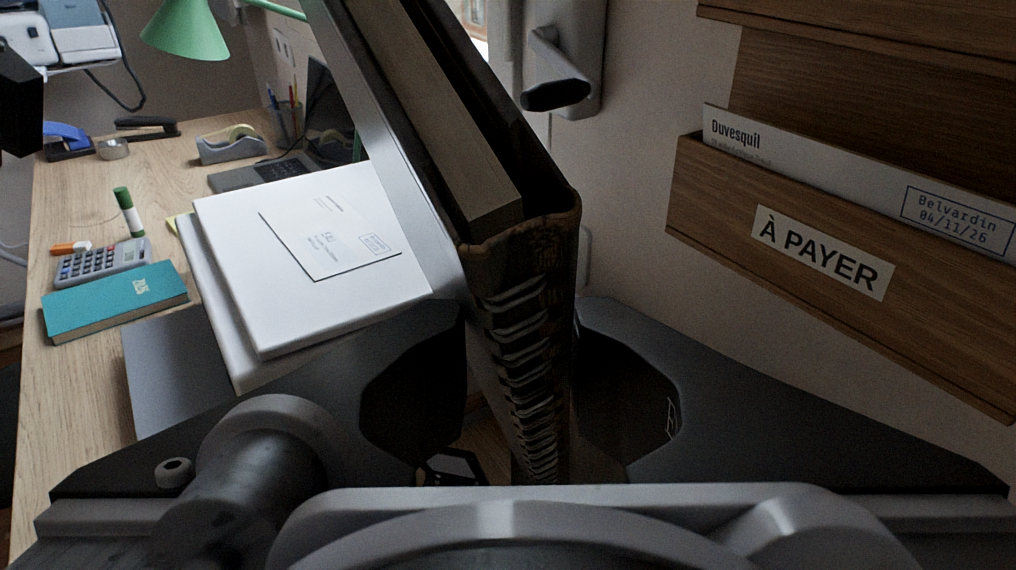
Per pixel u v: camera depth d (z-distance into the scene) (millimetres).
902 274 363
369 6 106
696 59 517
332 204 867
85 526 68
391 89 98
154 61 2064
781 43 438
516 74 748
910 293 363
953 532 66
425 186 85
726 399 91
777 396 92
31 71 181
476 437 759
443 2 99
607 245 707
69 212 1259
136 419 710
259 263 744
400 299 674
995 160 349
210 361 793
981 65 298
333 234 794
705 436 81
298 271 727
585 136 679
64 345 896
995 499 68
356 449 80
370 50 102
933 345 360
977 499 68
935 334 357
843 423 84
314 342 633
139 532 68
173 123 1593
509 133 90
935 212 340
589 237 727
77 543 67
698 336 622
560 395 154
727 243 472
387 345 116
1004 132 341
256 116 1738
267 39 1887
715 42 495
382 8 106
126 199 1118
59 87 1966
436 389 124
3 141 187
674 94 550
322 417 66
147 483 73
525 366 125
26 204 2072
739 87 480
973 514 66
